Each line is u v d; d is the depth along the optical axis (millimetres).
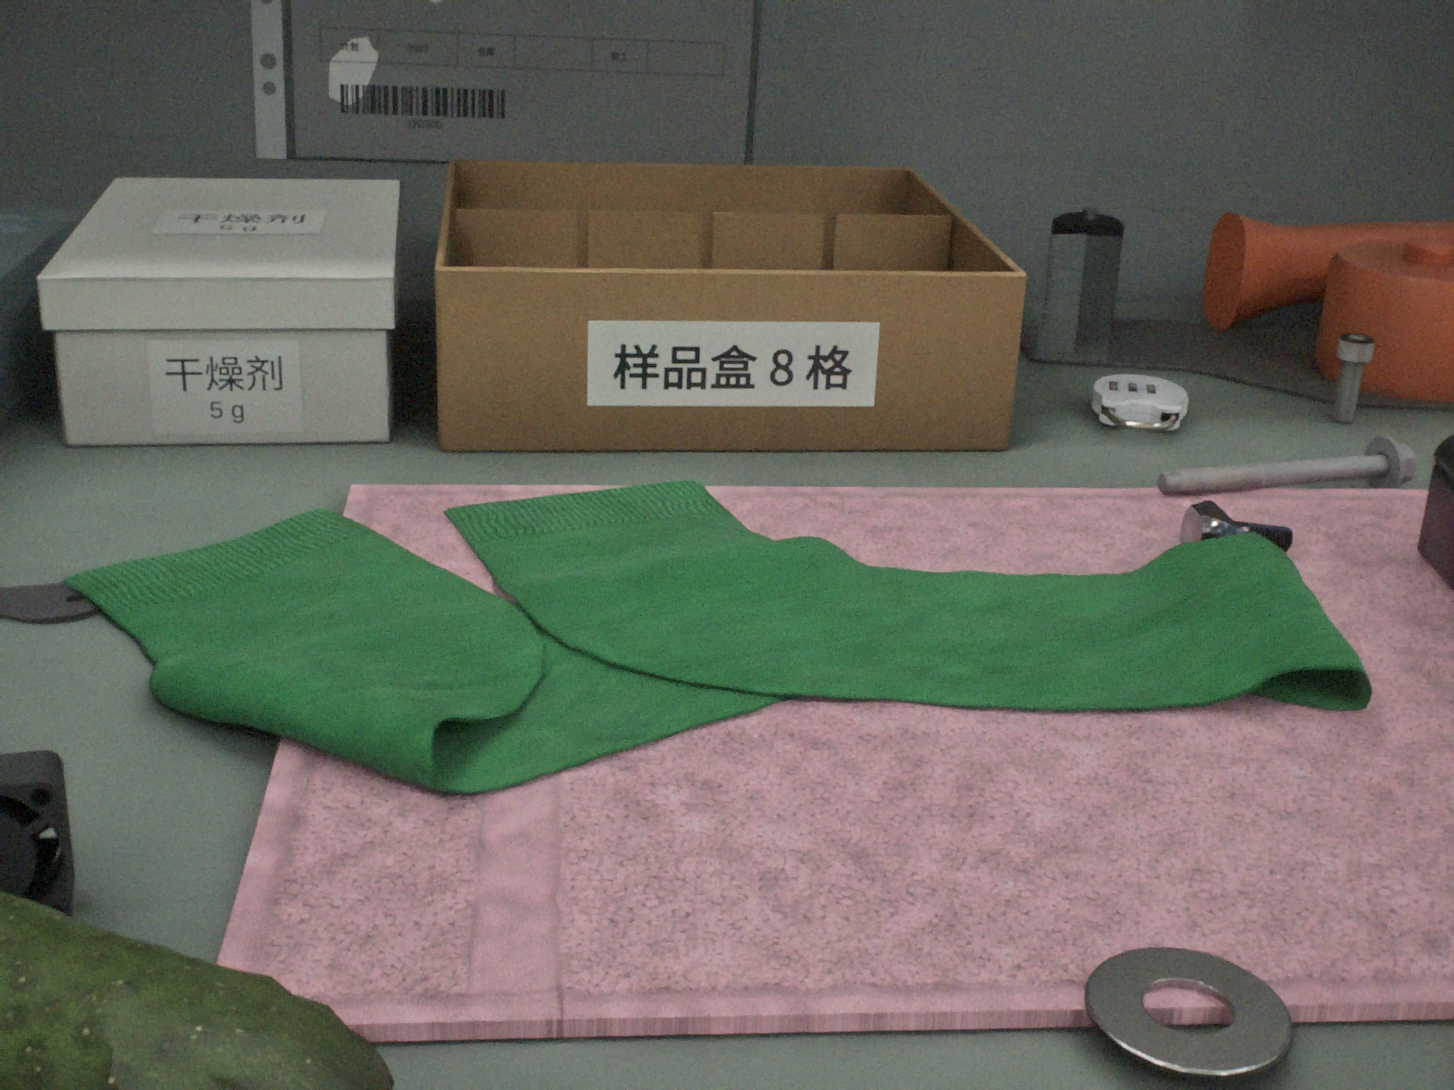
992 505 591
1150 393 690
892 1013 341
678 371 628
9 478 592
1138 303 858
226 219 682
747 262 713
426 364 725
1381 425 699
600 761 424
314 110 841
